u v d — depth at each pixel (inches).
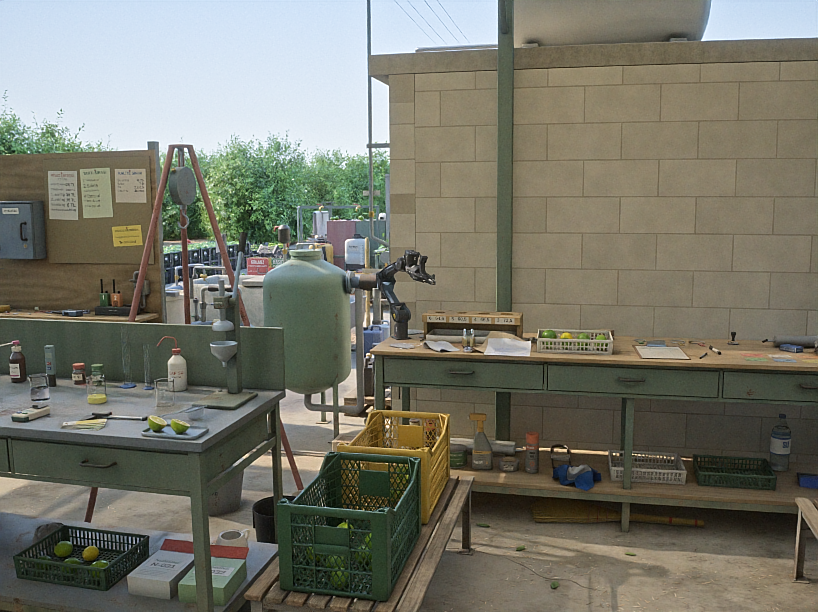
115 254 184.76
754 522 149.05
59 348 129.51
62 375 130.12
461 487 133.04
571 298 171.70
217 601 105.43
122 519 153.19
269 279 197.35
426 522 117.50
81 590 109.27
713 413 167.99
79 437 99.23
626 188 165.78
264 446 116.49
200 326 122.76
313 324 194.86
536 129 168.42
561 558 135.74
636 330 169.39
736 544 139.72
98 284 187.34
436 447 123.64
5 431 101.90
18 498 163.58
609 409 173.11
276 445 120.80
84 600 106.49
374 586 94.79
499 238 168.04
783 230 159.61
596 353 144.71
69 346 128.99
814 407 162.92
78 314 180.27
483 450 155.34
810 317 160.69
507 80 163.05
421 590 97.94
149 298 184.59
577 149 167.01
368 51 183.11
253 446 113.56
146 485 98.80
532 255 172.38
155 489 98.75
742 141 159.10
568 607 119.22
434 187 175.33
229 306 113.09
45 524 131.80
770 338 163.13
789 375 134.20
